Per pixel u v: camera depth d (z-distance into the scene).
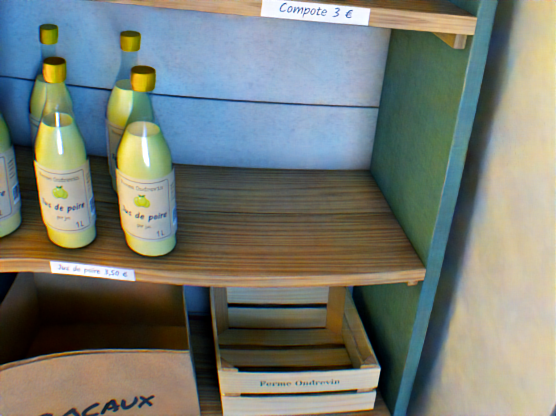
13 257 0.544
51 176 0.568
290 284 0.719
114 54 0.849
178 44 0.894
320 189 0.977
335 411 0.856
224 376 0.748
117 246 0.651
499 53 0.846
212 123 0.950
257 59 0.957
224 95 0.947
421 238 0.832
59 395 0.639
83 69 0.829
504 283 0.761
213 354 0.930
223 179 0.927
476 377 0.793
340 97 1.037
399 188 0.935
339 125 1.050
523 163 0.756
